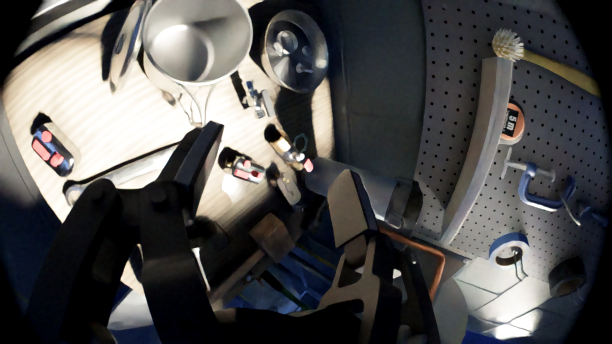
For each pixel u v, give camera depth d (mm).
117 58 77
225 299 325
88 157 101
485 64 125
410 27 204
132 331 227
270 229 319
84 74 68
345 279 68
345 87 375
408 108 302
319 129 405
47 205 253
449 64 185
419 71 245
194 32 149
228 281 285
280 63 255
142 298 267
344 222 83
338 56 337
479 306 328
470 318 372
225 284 281
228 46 154
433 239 400
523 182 145
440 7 133
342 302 53
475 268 316
